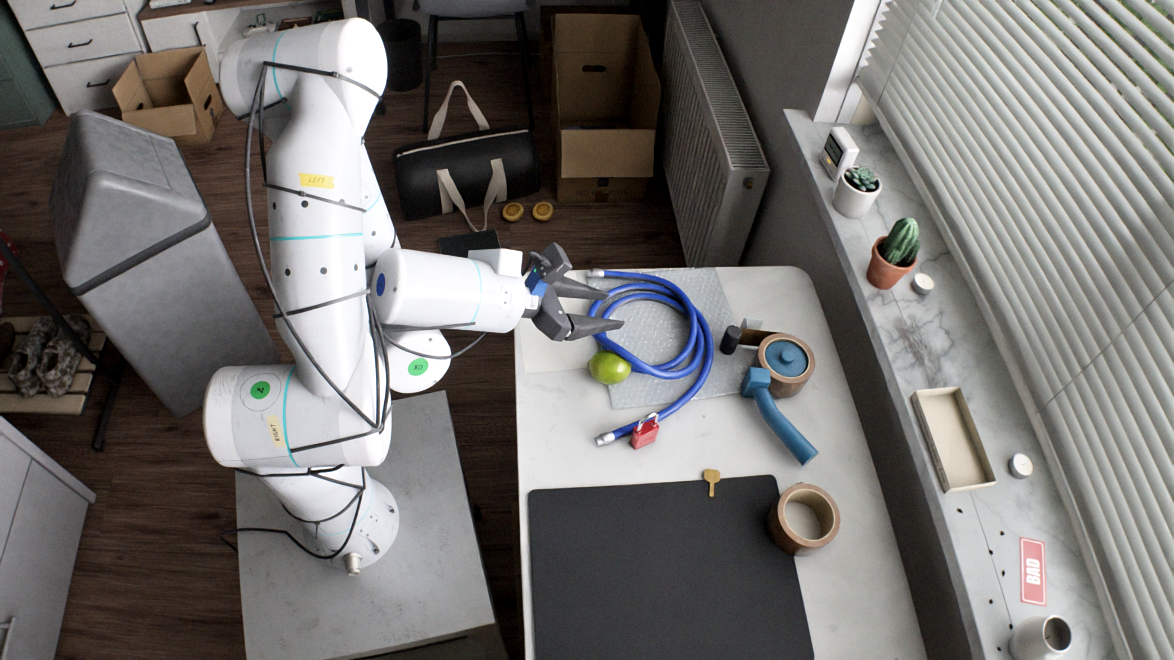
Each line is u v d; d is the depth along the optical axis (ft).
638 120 8.038
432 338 2.857
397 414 3.774
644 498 3.238
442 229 7.485
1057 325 2.608
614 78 8.257
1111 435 2.276
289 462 2.301
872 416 3.888
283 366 2.374
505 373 6.393
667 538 3.119
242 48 2.212
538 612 2.877
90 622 4.603
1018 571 2.659
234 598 4.912
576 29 7.679
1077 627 2.485
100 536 5.069
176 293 4.904
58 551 4.631
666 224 7.714
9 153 8.150
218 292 5.199
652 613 2.898
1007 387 3.276
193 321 5.204
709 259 5.980
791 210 5.055
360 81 2.203
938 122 3.370
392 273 2.663
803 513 3.232
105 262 4.268
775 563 3.059
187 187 4.641
